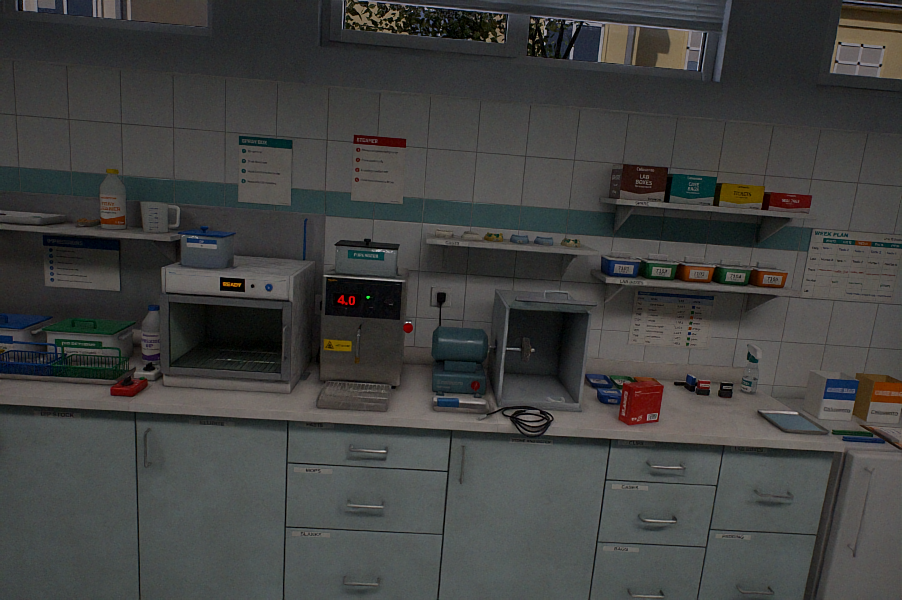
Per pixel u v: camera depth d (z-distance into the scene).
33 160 2.392
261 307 2.056
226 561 2.123
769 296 2.444
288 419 1.988
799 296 2.375
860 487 2.155
